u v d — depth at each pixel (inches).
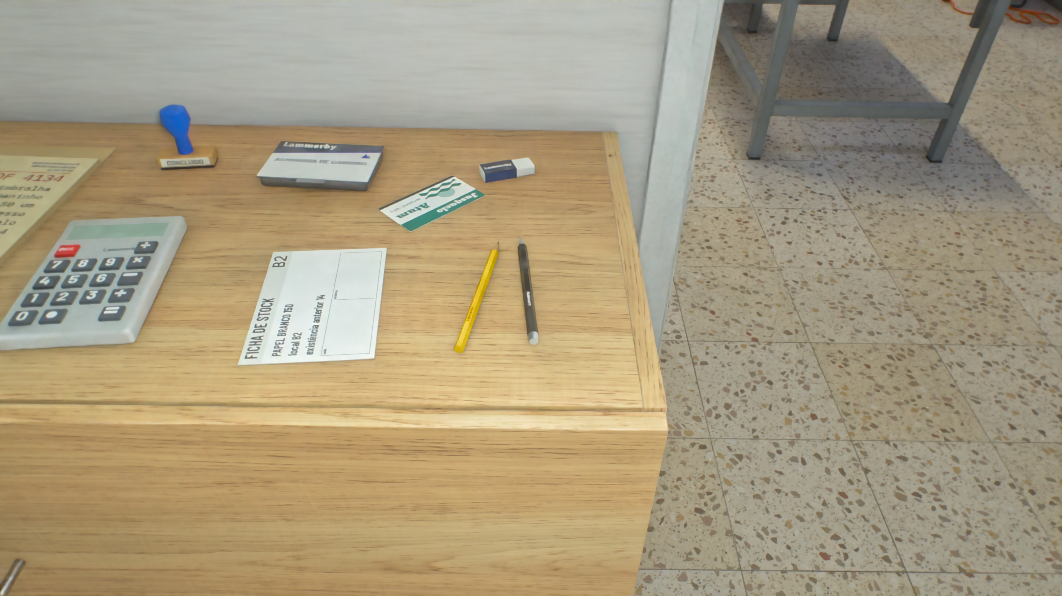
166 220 26.90
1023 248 81.90
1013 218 86.61
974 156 98.18
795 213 86.58
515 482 22.21
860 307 73.47
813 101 92.25
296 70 32.60
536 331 23.15
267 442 20.97
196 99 33.51
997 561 52.08
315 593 26.68
